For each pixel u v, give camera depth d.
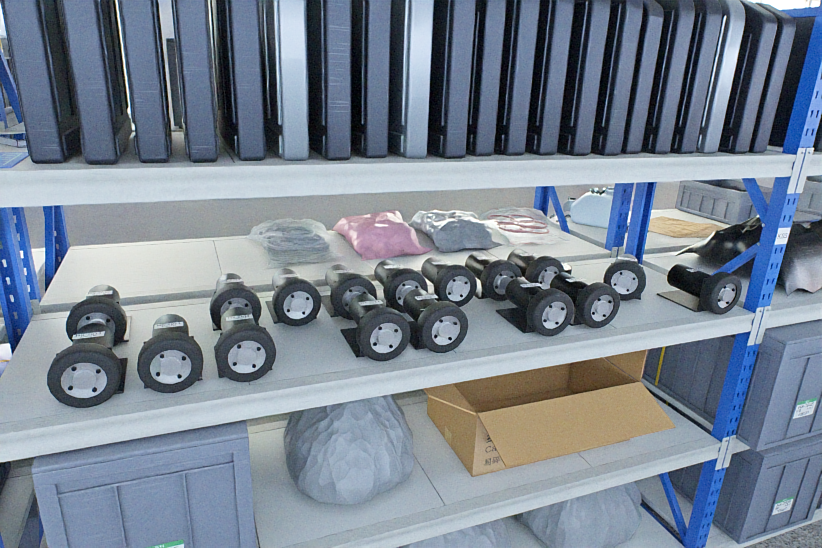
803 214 3.173
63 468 1.107
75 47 0.955
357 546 1.500
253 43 1.065
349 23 1.104
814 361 1.868
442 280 1.678
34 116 0.983
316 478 1.550
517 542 2.141
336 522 1.543
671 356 2.214
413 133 1.238
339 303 1.579
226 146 1.335
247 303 1.490
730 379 1.902
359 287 1.592
